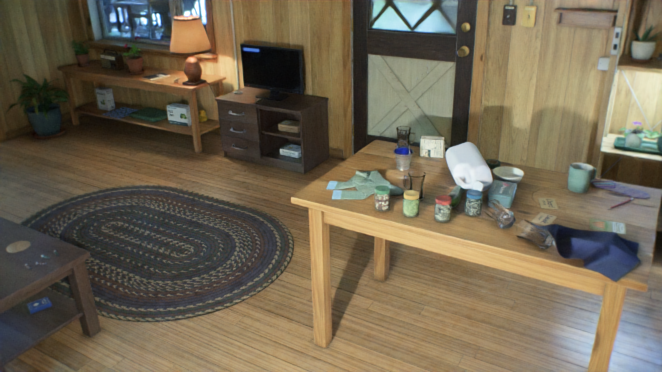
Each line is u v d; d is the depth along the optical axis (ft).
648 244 6.018
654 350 8.017
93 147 16.284
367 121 14.262
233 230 11.542
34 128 16.999
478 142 12.882
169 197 13.043
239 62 15.653
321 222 7.417
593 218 6.579
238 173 14.272
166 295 9.538
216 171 14.429
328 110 14.699
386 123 13.978
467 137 12.976
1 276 7.641
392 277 9.891
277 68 14.096
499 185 7.080
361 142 14.537
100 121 18.518
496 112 12.411
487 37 11.920
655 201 6.927
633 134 10.319
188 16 14.864
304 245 10.968
